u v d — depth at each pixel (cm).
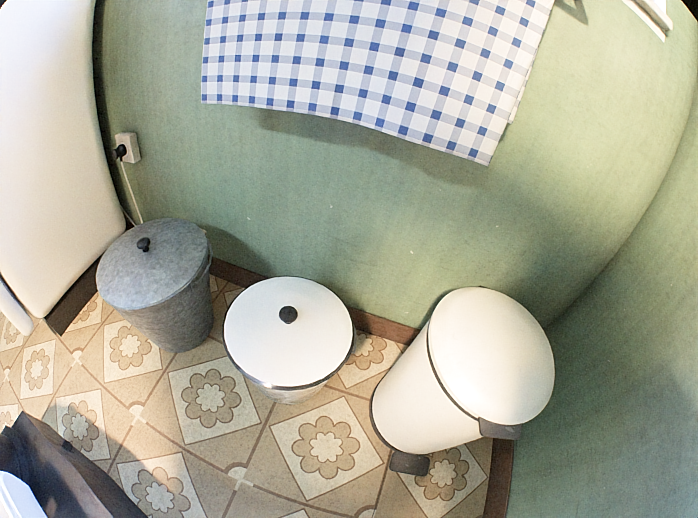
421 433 39.5
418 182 42.3
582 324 41.3
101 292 38.1
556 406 39.5
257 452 47.4
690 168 12.8
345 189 47.4
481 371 29.5
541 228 39.5
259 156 47.2
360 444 52.8
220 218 61.8
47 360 41.9
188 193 59.1
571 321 45.3
